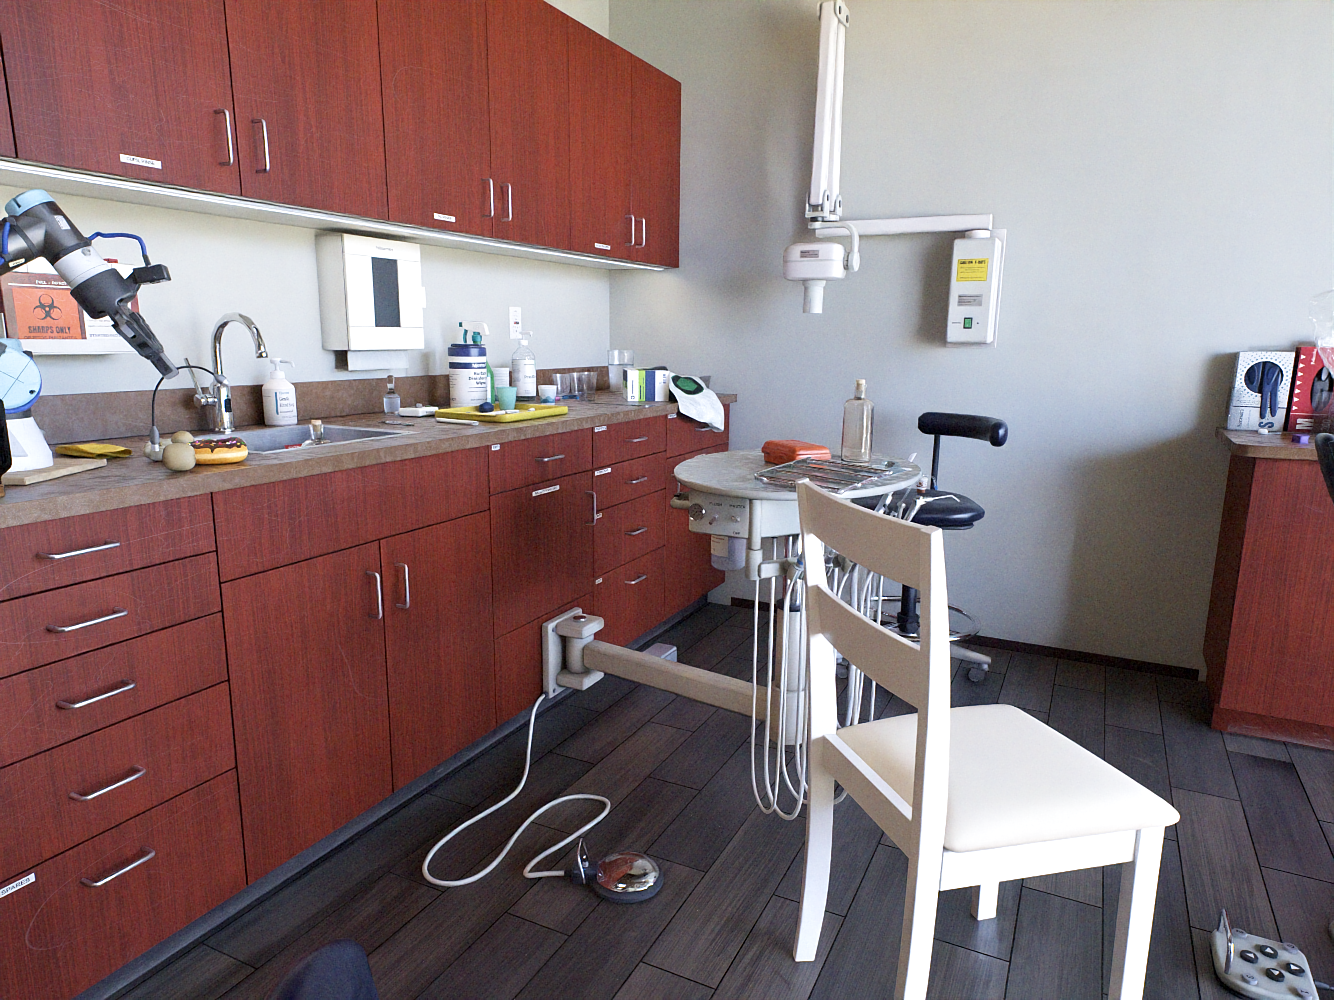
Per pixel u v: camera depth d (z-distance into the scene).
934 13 2.975
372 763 1.921
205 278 2.067
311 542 1.708
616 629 2.874
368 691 1.887
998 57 2.912
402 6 2.098
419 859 1.915
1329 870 1.925
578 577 2.624
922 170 3.076
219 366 2.027
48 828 1.323
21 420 1.406
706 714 2.654
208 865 1.577
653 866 1.841
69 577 1.311
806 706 1.867
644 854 1.883
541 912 1.745
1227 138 2.677
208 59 1.678
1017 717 1.580
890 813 1.331
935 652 1.147
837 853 1.954
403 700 1.989
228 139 1.695
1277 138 2.624
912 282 3.156
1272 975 1.556
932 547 1.102
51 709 1.308
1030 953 1.650
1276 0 2.571
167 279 1.372
